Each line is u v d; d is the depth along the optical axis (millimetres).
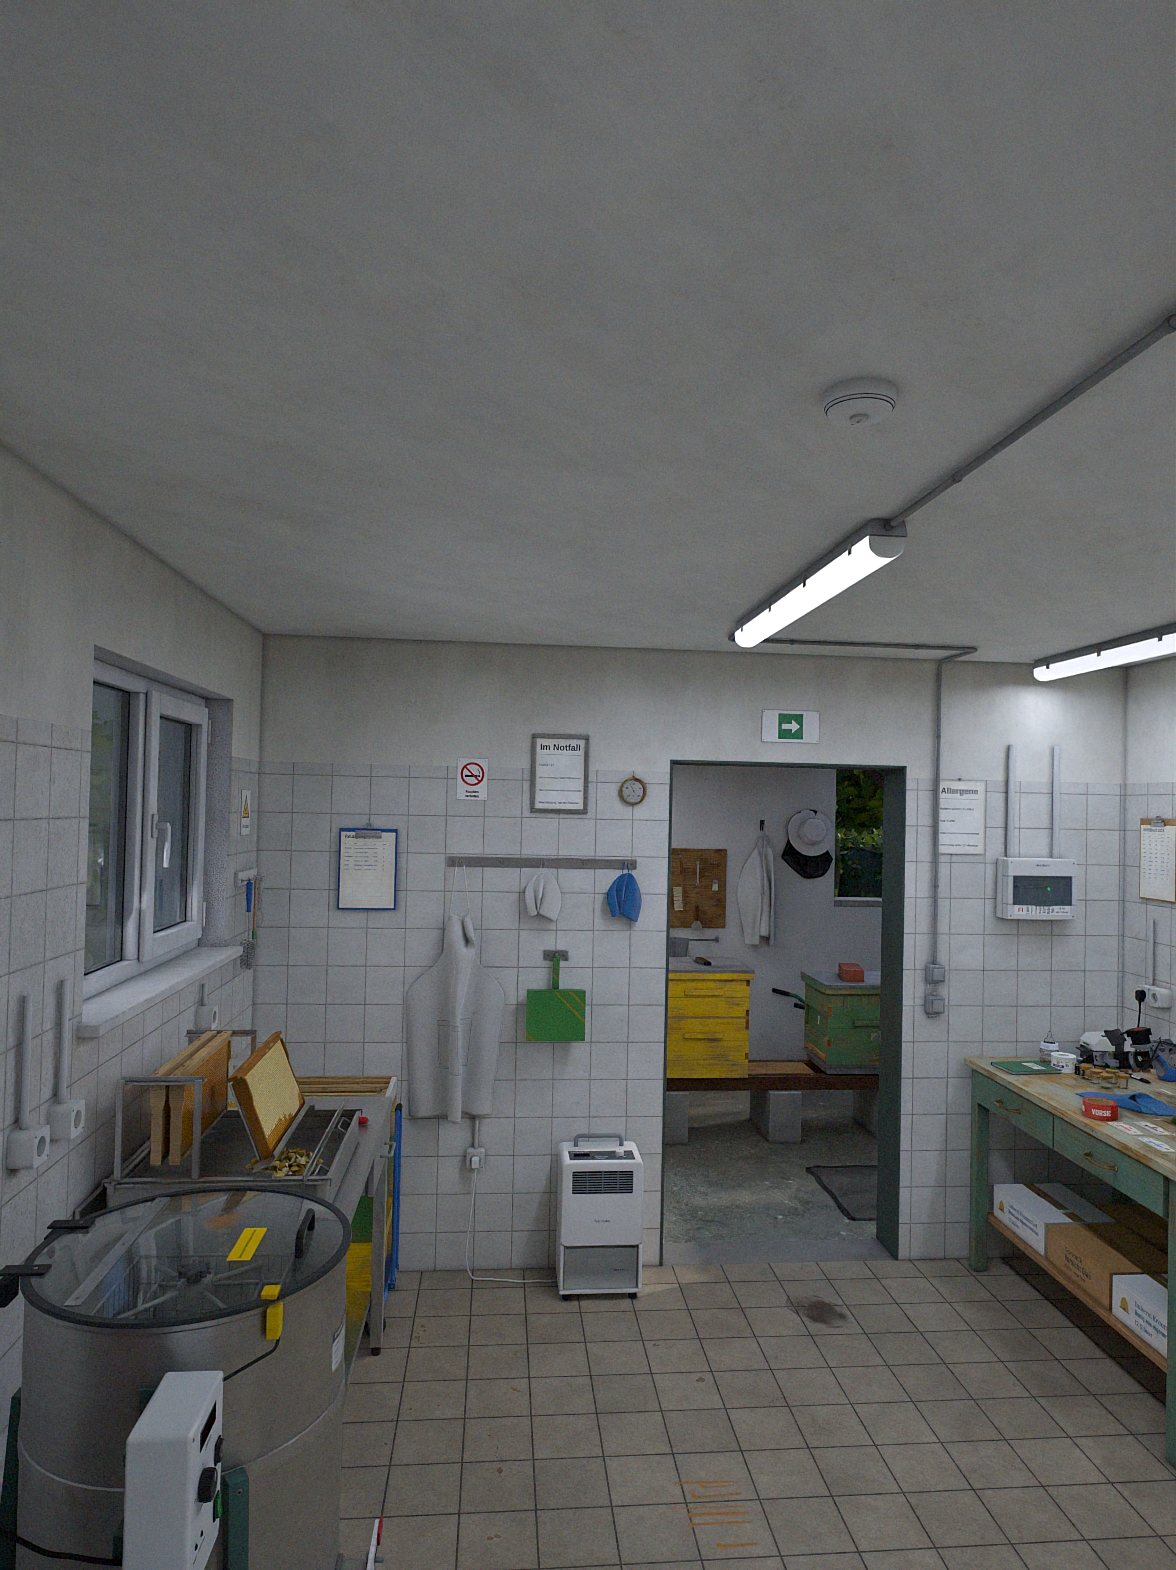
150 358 1460
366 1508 2578
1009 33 818
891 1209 4131
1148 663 4077
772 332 1338
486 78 881
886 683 4115
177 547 2561
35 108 933
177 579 2841
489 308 1290
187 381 1538
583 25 819
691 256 1158
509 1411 3004
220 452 1850
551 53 850
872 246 1129
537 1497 2634
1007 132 936
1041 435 1678
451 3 800
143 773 2871
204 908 3404
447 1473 2720
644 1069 3990
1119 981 4195
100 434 1772
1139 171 988
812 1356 3345
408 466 1904
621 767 4001
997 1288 3855
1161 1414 3063
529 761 3965
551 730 3975
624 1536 2500
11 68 882
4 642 1864
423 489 2042
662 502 2093
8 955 1908
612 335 1357
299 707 3880
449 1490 2653
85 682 2231
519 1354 3317
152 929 2914
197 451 1848
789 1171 5056
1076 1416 3043
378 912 3897
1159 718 4000
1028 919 4159
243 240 1146
